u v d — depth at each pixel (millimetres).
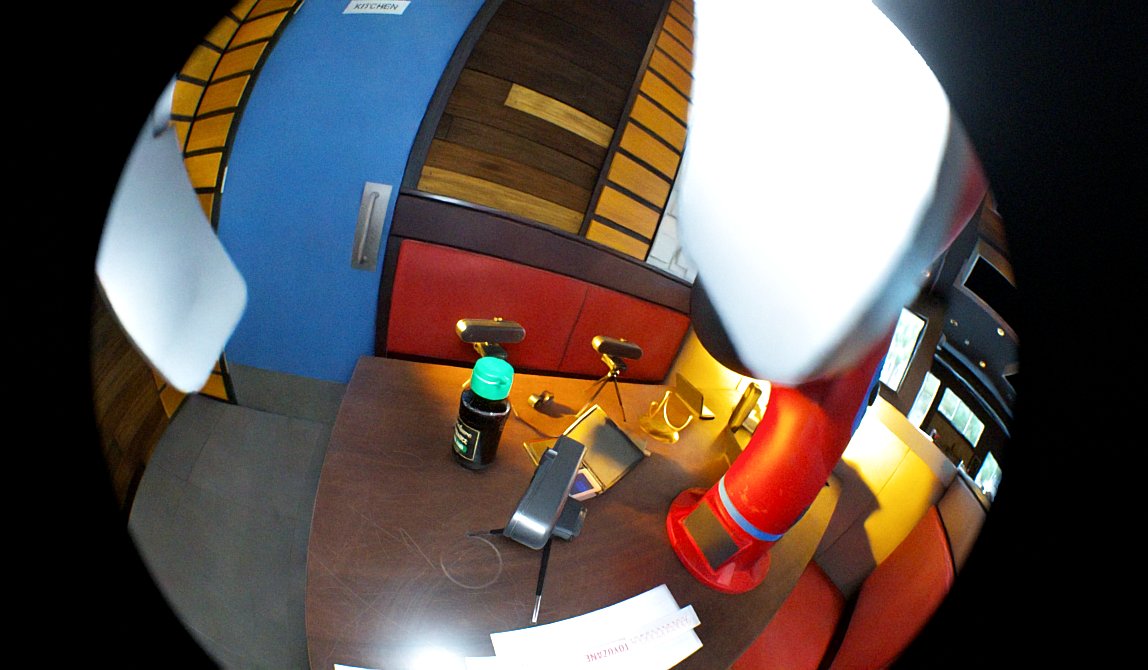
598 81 801
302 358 872
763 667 204
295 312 790
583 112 857
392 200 785
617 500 364
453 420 412
